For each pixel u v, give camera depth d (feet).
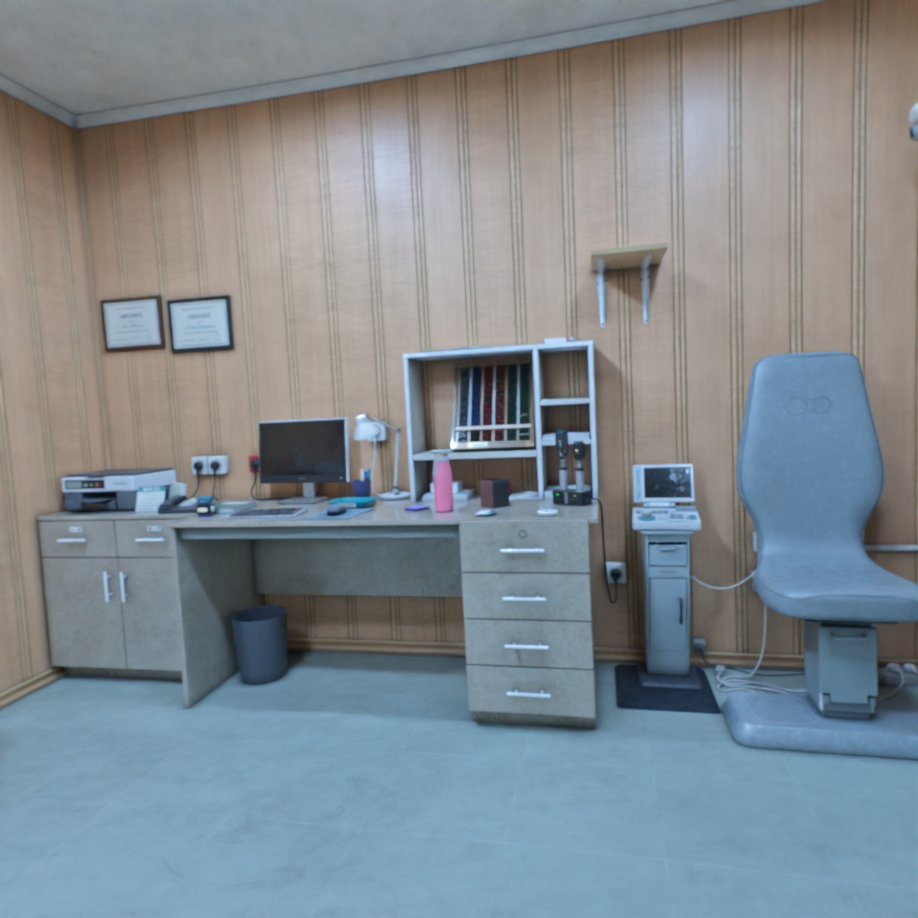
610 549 9.176
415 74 9.208
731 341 8.608
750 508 8.046
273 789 6.537
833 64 8.084
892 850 5.297
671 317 8.734
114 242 10.470
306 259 9.790
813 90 8.153
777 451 7.897
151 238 10.321
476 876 5.194
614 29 8.536
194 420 10.438
